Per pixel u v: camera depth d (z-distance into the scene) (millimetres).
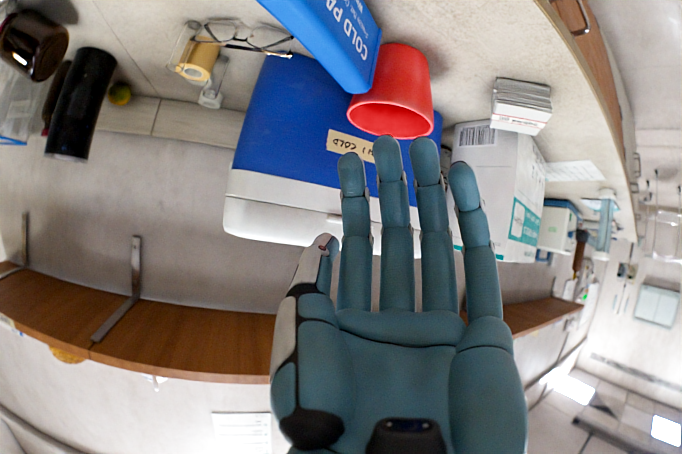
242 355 425
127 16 157
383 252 123
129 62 271
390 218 126
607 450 882
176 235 536
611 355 2190
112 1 118
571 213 704
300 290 90
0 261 222
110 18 146
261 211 299
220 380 351
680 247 1404
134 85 367
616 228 744
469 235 100
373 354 80
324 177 328
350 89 225
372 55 215
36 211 318
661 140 846
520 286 1217
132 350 306
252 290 634
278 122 295
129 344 316
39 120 203
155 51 258
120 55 241
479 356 63
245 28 235
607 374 2135
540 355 1632
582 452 1033
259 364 412
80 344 237
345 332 89
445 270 104
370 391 65
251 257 625
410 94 232
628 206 491
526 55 192
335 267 728
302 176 315
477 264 95
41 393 272
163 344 365
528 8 129
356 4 166
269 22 226
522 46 181
